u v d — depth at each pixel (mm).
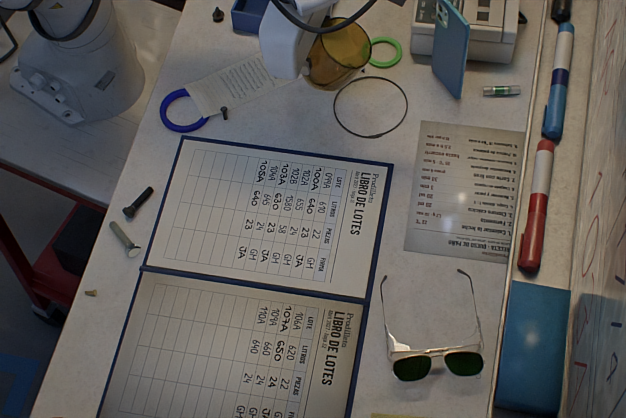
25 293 2309
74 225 2024
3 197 2444
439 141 1423
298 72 1269
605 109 902
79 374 1259
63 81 1558
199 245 1338
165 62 1512
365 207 1361
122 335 1282
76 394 1246
